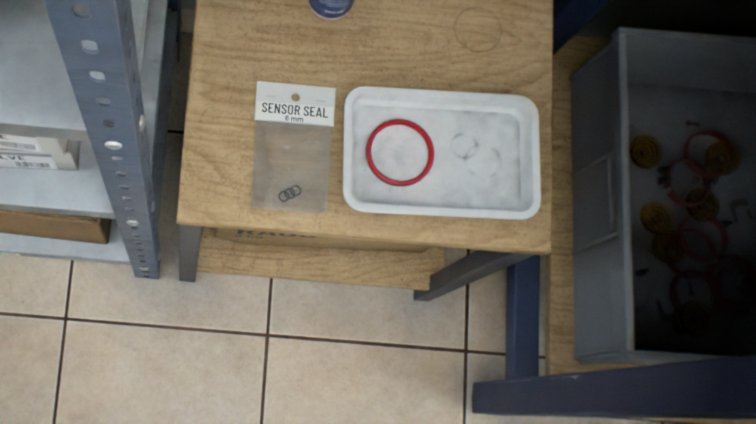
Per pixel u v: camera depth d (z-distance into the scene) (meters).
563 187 1.339
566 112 1.362
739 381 0.761
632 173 1.342
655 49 1.246
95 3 0.480
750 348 1.300
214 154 1.011
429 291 1.398
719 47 1.228
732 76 1.322
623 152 1.175
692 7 1.354
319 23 1.048
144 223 1.042
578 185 1.316
